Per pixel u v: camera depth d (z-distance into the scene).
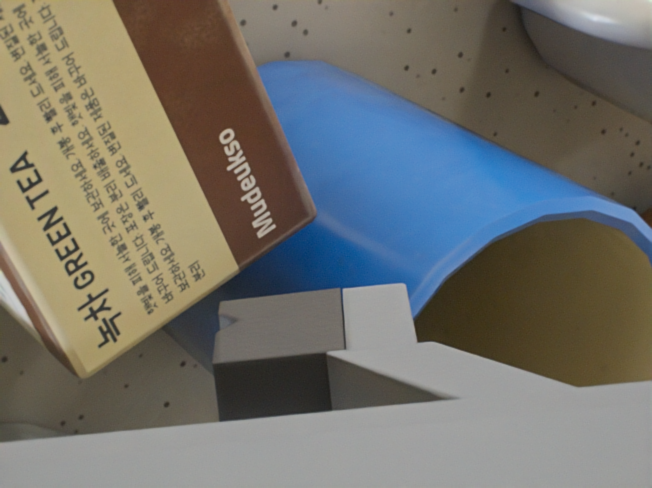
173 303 0.291
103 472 0.085
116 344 0.288
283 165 0.292
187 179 0.282
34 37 0.257
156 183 0.279
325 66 0.360
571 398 0.090
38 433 0.368
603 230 0.322
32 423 0.367
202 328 0.336
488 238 0.291
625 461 0.081
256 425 0.091
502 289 0.362
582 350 0.344
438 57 0.388
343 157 0.319
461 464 0.082
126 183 0.276
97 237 0.277
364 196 0.309
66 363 0.286
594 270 0.337
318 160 0.322
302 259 0.309
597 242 0.329
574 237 0.336
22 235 0.270
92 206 0.275
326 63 0.363
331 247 0.305
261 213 0.293
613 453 0.082
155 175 0.279
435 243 0.292
